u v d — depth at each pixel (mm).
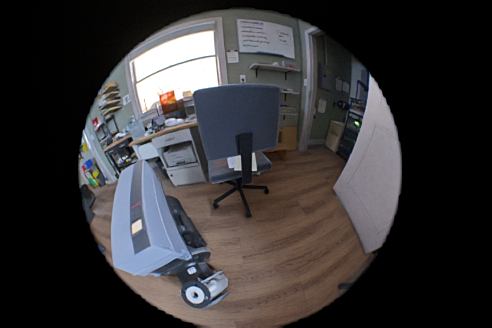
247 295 409
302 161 1536
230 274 545
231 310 313
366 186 536
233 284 482
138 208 276
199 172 1180
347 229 623
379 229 302
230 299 386
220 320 238
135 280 322
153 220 291
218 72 1060
